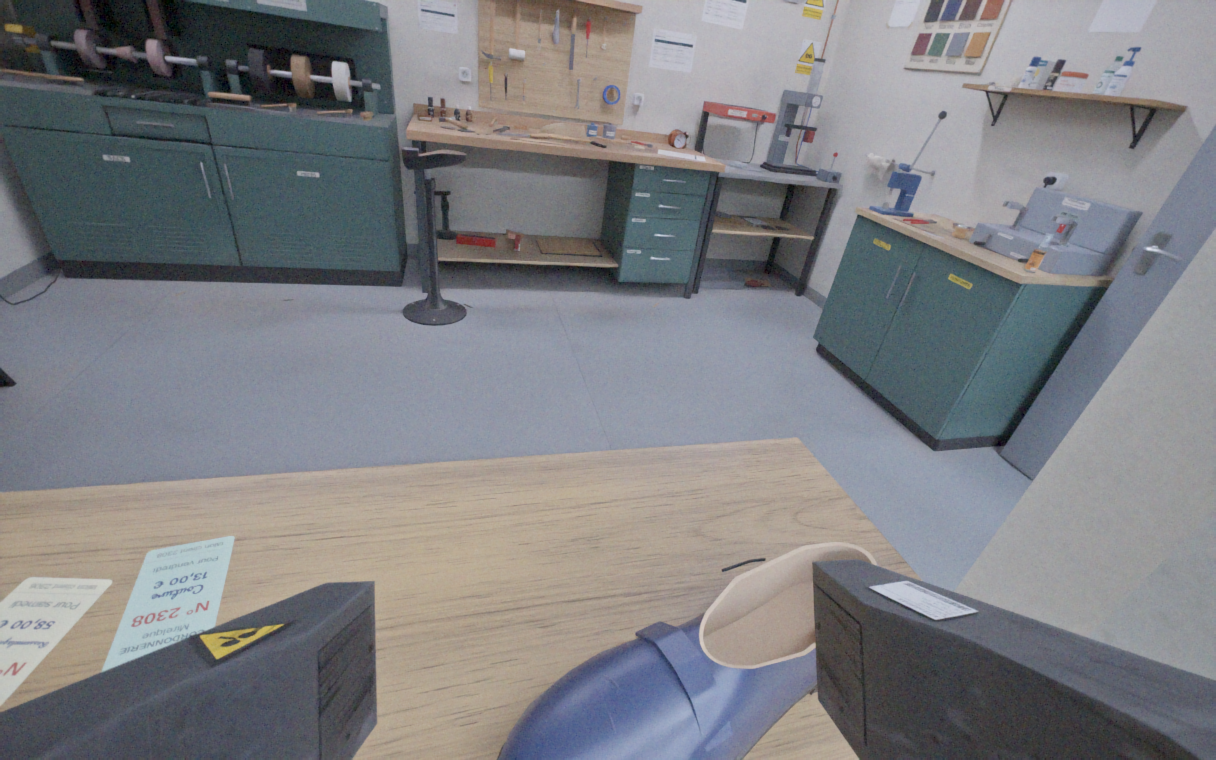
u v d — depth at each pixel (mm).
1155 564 293
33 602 322
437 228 3567
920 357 2415
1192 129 1897
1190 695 52
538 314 3093
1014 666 59
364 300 2933
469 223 3606
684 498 482
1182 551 281
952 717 67
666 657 283
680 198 3244
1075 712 53
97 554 355
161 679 61
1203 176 1761
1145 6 2015
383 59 2870
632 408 2376
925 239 2349
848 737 83
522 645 342
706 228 3517
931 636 69
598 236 3905
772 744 311
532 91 3269
